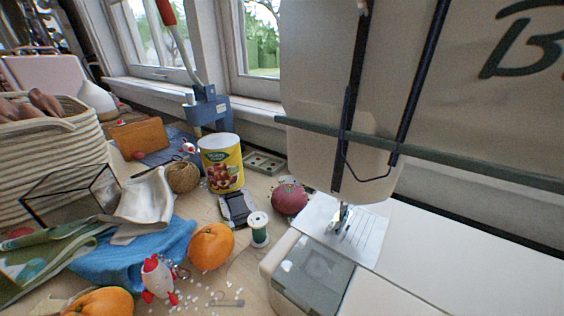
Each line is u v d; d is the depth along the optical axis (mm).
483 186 285
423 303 149
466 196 303
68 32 1045
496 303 148
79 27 1080
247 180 420
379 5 76
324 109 109
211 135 382
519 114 65
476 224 325
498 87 65
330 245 194
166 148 547
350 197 126
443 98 76
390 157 96
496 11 59
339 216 195
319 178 135
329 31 90
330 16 87
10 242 235
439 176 314
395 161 96
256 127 525
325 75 100
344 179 123
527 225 272
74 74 838
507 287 159
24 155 281
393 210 237
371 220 223
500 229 308
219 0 538
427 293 155
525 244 296
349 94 91
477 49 65
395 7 73
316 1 88
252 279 238
